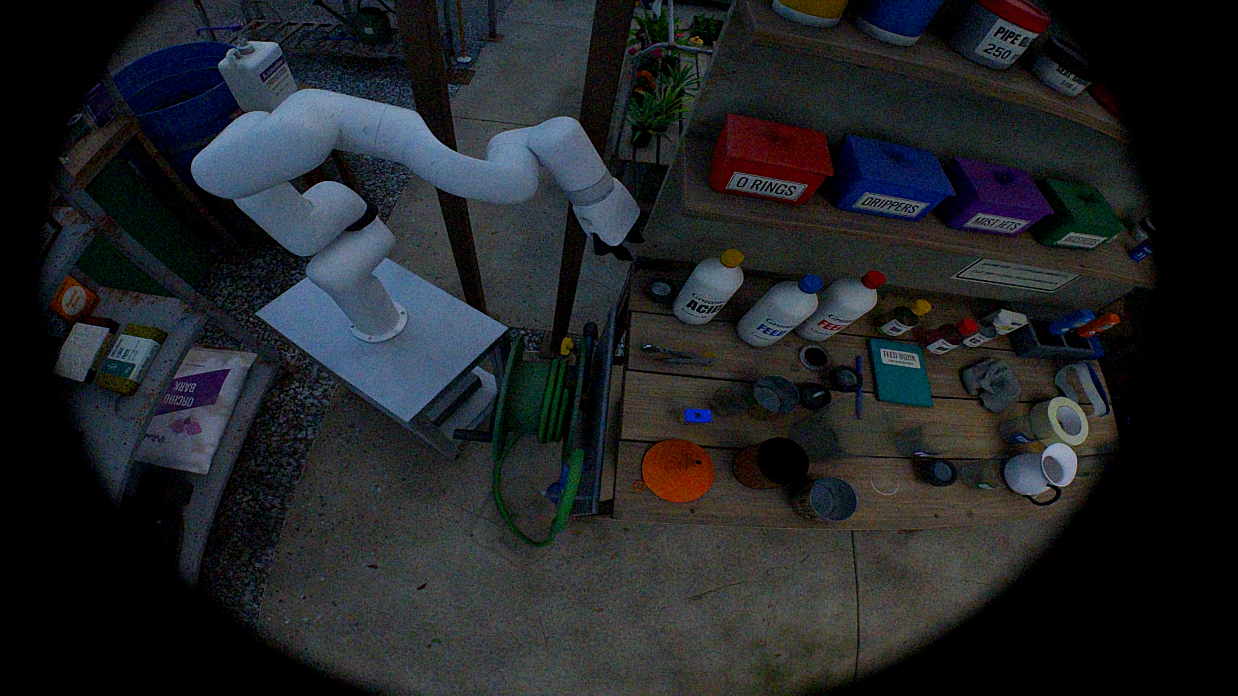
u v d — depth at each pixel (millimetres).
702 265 835
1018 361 998
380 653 1135
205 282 1798
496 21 3378
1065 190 628
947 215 641
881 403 899
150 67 1537
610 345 976
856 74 573
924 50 448
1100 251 669
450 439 1415
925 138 653
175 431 1247
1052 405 877
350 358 998
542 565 1350
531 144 630
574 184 670
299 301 1065
